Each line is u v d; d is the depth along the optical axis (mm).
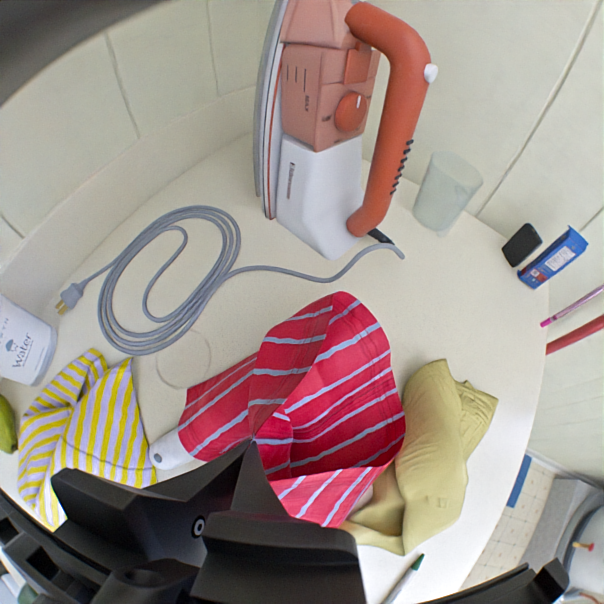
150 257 264
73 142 165
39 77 79
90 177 206
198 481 62
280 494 118
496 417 212
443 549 148
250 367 177
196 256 269
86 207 220
